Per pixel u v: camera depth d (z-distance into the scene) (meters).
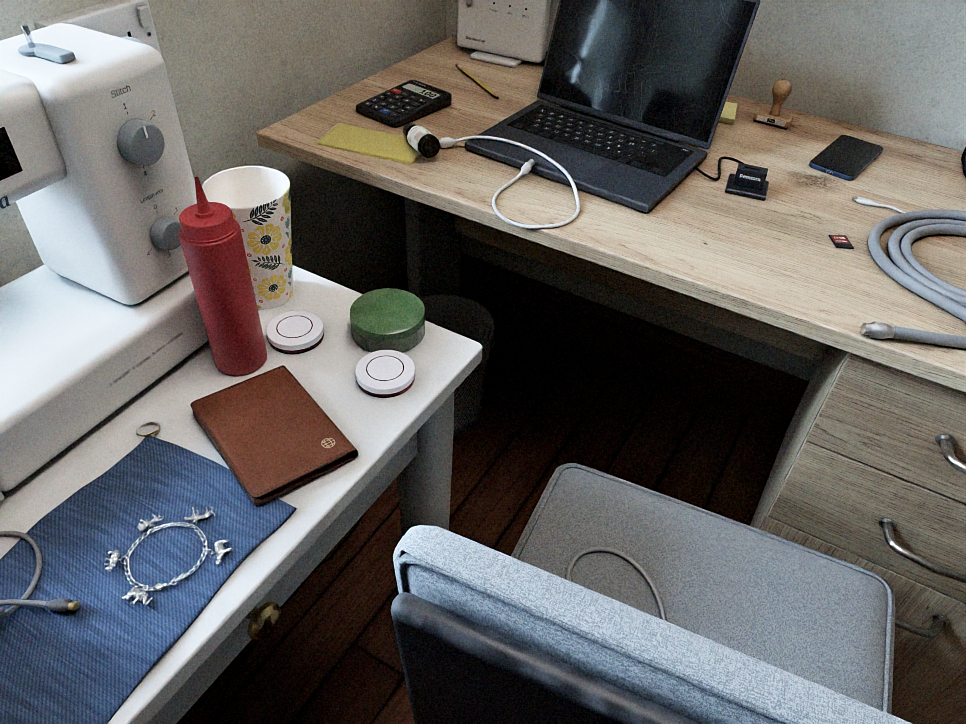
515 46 1.420
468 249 1.978
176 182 0.674
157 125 0.633
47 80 0.551
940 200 1.090
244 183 0.783
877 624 0.877
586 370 1.879
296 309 0.816
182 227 0.628
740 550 0.937
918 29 1.178
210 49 1.107
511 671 0.397
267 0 1.166
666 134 1.169
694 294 0.916
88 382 0.637
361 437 0.678
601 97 1.208
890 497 0.961
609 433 1.717
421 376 0.743
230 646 0.632
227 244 0.637
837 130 1.265
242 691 1.237
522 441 1.687
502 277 1.956
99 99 0.576
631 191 1.040
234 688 1.241
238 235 0.648
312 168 1.414
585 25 1.189
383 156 1.118
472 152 1.145
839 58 1.261
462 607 0.425
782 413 1.730
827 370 1.138
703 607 0.881
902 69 1.222
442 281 1.772
